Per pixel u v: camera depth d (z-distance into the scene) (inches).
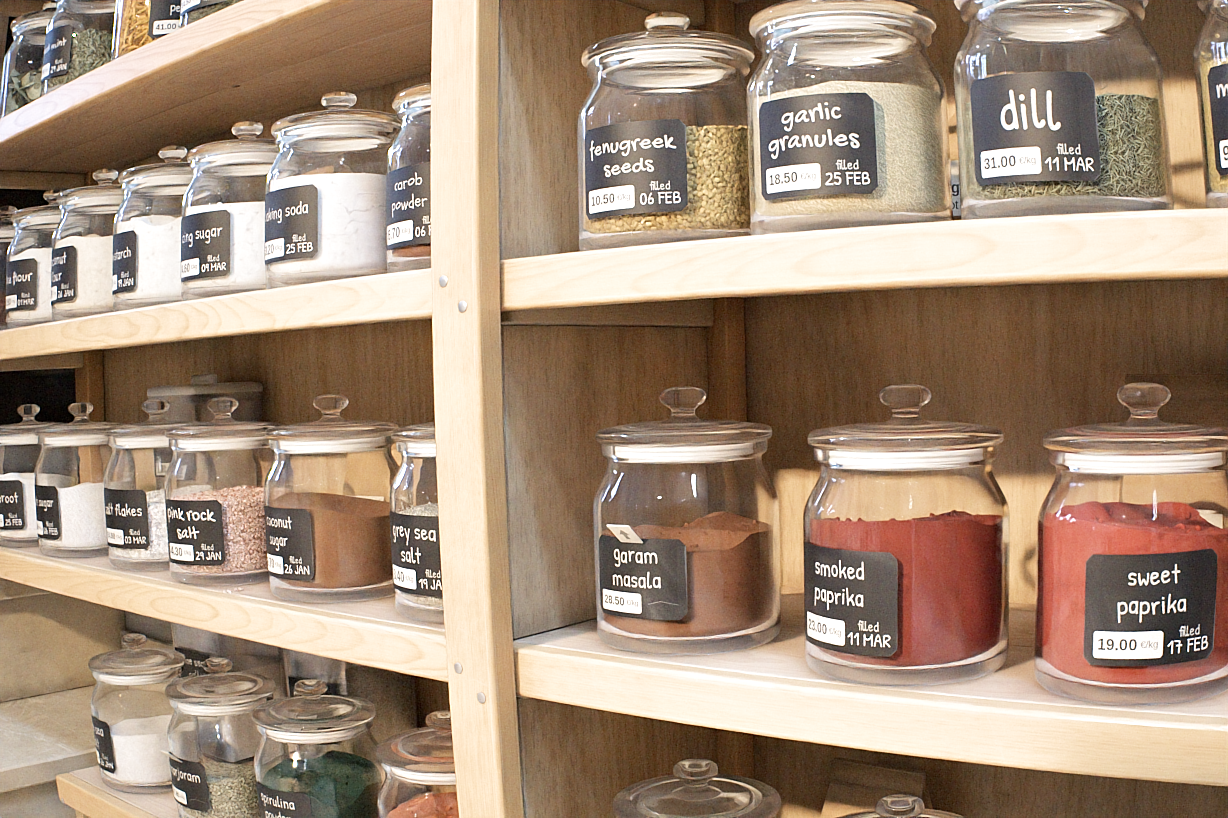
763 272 29.14
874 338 40.72
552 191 36.29
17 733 56.65
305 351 56.44
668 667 31.66
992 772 39.20
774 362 42.84
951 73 38.51
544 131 35.93
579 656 33.09
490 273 33.18
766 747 43.94
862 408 41.12
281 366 57.53
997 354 38.41
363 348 54.15
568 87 36.73
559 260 32.45
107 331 45.58
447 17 32.98
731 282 29.63
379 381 53.67
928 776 40.49
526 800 35.56
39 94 53.35
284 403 57.54
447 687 52.58
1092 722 25.33
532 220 35.62
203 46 41.25
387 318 36.22
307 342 56.33
